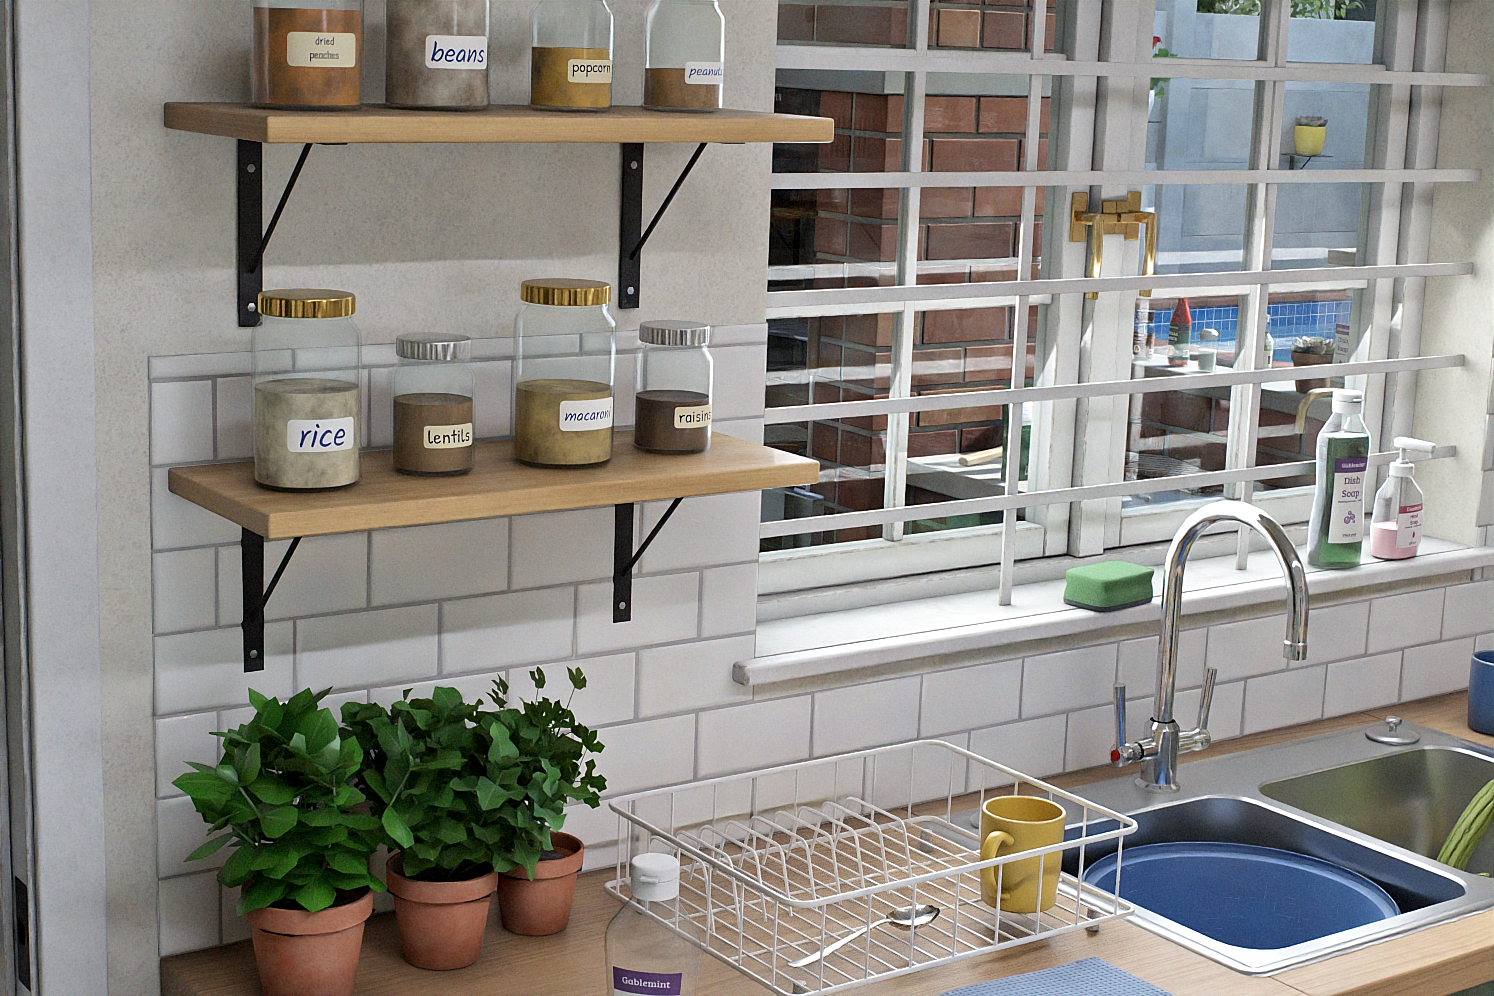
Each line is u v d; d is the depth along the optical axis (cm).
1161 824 270.4
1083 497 281.2
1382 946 230.5
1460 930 235.3
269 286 211.3
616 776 242.9
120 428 205.7
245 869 201.1
